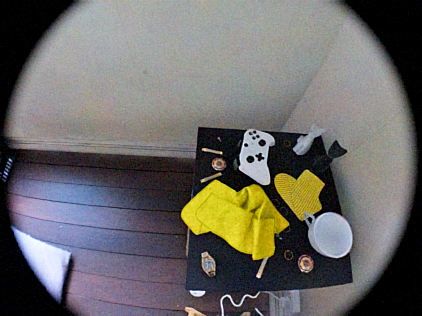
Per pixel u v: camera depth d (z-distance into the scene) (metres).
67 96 0.845
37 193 1.167
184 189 1.246
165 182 1.263
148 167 1.310
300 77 0.719
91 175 1.258
